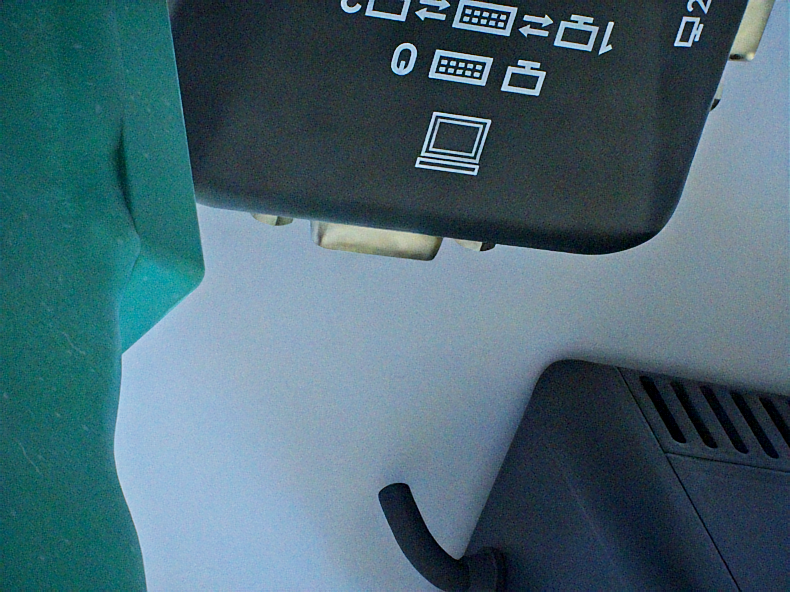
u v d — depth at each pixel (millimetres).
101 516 114
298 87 234
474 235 250
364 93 236
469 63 237
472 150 243
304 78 233
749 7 251
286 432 290
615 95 243
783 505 274
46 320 121
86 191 130
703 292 294
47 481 113
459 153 243
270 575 302
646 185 250
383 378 289
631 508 266
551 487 281
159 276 131
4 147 129
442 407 294
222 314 279
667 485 269
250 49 230
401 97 237
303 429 291
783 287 297
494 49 237
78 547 111
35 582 107
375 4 231
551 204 249
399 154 241
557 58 239
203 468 290
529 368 294
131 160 134
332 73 234
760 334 300
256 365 284
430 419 295
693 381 294
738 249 292
